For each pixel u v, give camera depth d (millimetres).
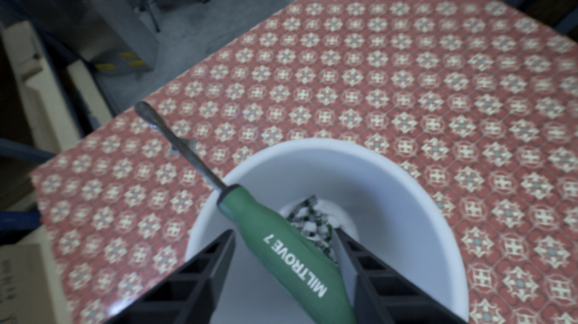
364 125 547
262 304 321
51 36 1453
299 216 485
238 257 320
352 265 87
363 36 642
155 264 491
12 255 632
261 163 253
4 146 650
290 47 658
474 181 475
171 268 484
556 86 526
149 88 1646
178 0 1954
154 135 606
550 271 408
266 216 113
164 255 495
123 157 594
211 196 240
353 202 387
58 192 580
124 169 581
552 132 492
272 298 359
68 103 1101
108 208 548
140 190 555
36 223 718
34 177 604
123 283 484
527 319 388
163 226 518
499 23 605
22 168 889
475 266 423
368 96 574
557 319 384
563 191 450
